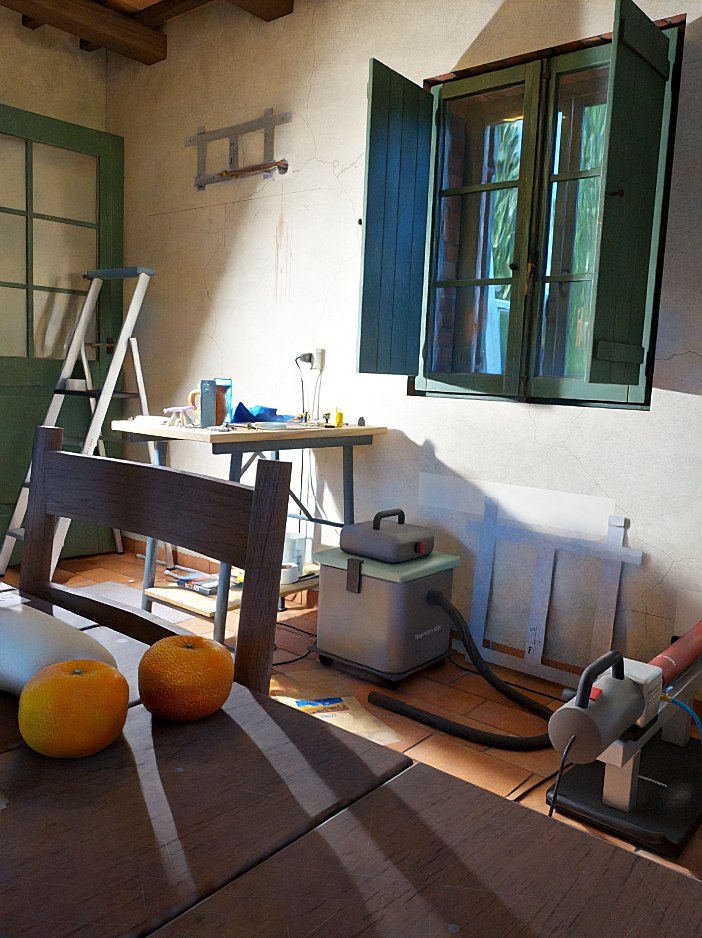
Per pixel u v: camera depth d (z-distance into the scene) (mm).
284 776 426
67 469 744
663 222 2255
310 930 309
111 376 3354
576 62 2366
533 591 2525
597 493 2398
